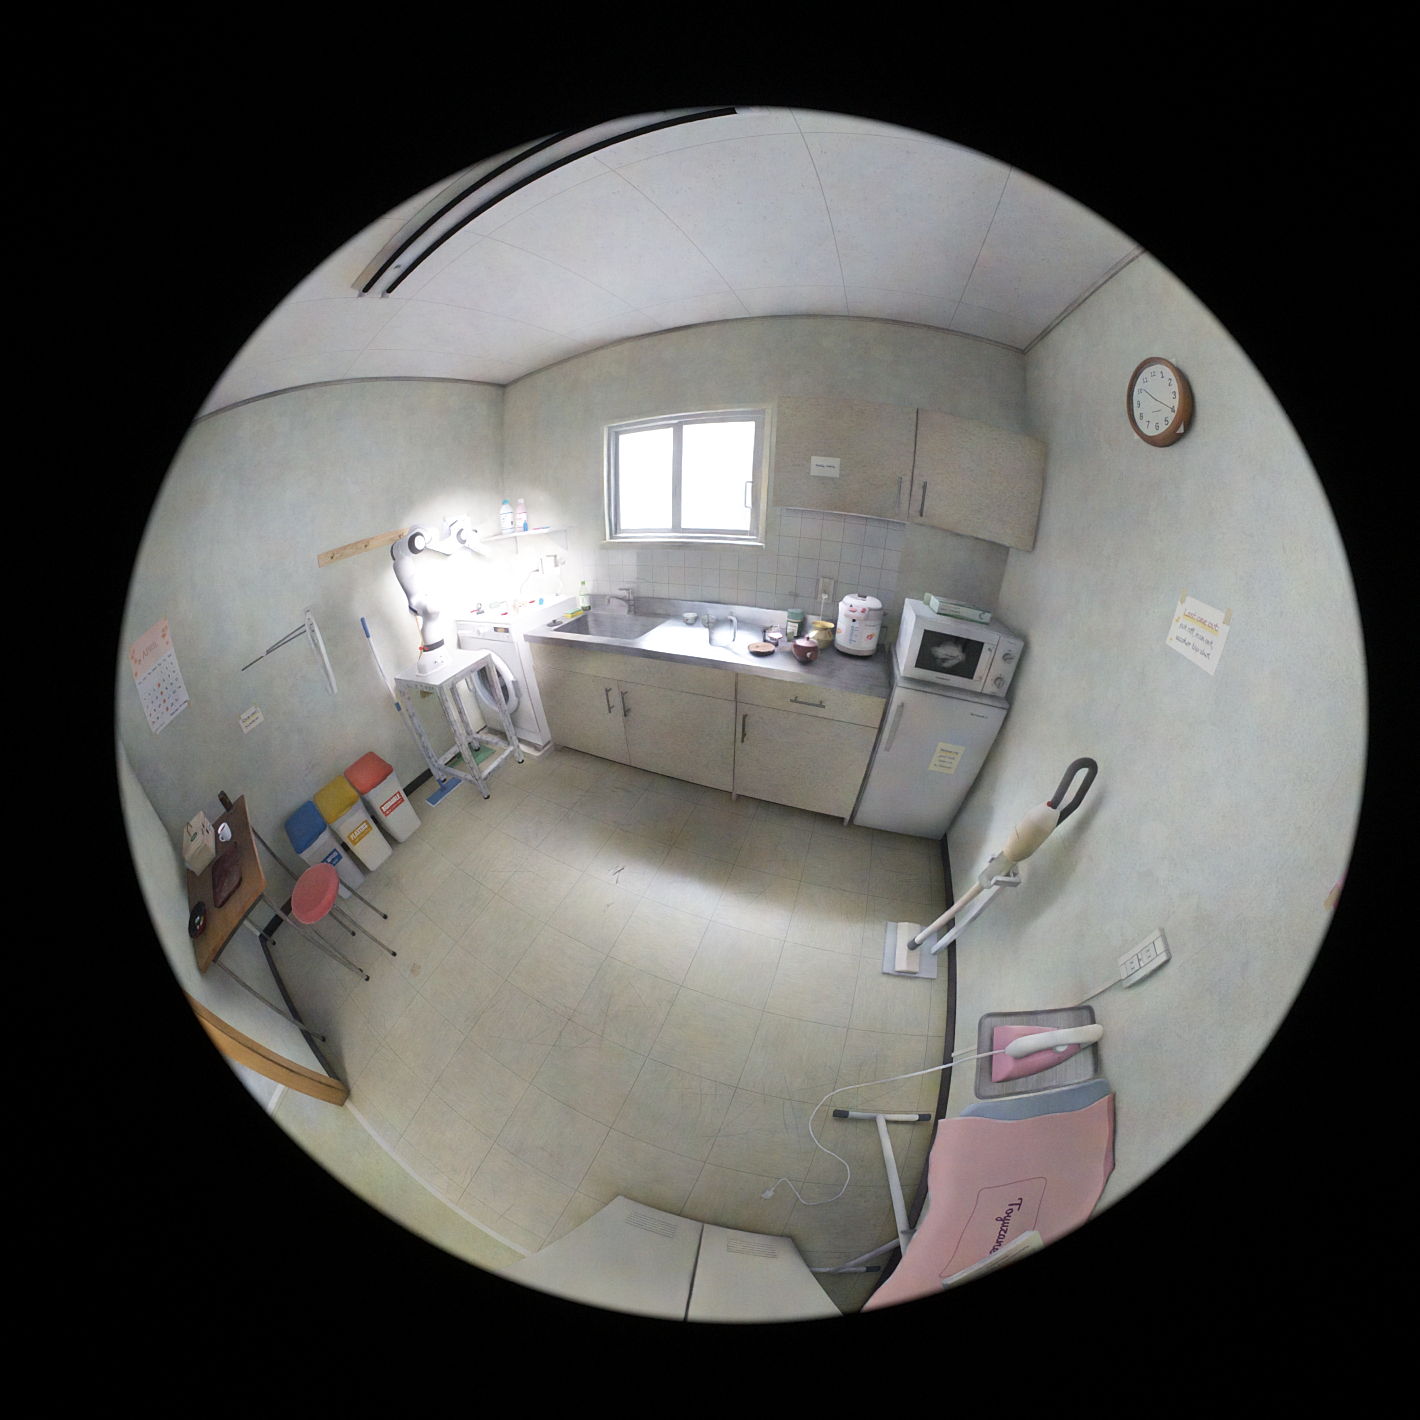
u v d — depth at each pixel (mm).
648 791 1933
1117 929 400
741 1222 288
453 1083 528
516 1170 319
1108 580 627
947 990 993
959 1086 588
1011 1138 165
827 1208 321
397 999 711
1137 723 511
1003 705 1196
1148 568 458
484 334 767
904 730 1383
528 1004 897
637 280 672
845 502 1218
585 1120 572
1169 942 248
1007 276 323
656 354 1238
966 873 1261
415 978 824
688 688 1597
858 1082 738
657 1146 534
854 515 1473
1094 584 696
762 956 1180
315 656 801
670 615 1988
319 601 940
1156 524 397
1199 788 297
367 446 852
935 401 1068
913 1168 405
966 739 1313
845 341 1020
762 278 703
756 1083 758
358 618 1195
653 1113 639
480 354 938
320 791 1035
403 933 970
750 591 1819
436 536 1309
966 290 500
